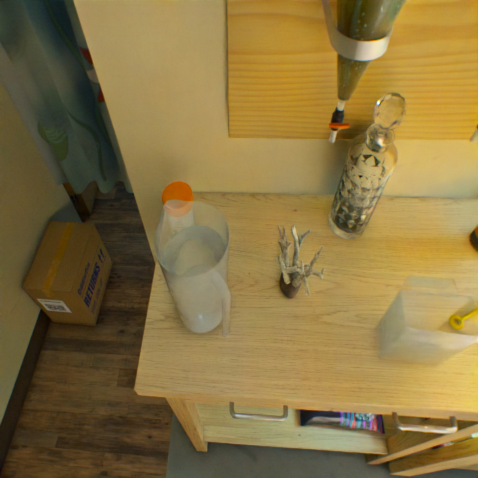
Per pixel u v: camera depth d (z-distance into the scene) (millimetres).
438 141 652
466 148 660
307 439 1130
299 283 619
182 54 558
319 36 509
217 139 683
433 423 858
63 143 1441
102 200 2023
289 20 495
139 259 1798
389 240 702
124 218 1944
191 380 577
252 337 611
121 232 1894
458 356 578
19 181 1386
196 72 579
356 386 561
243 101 598
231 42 524
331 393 557
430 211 736
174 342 612
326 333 608
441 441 863
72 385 1482
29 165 1447
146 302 1669
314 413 1121
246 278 671
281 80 564
